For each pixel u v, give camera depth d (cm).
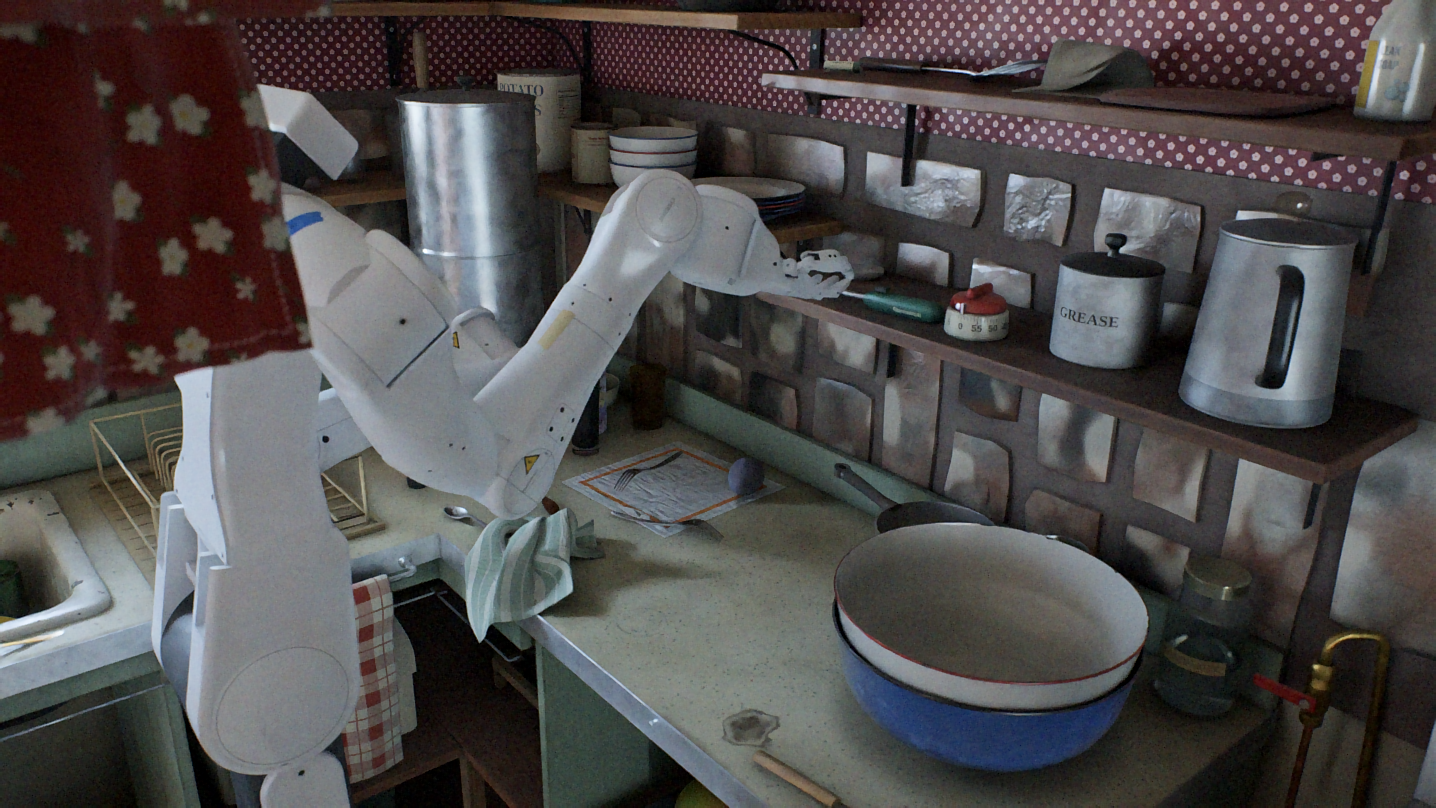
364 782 180.8
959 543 139.0
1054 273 142.7
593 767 168.7
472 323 141.1
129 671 147.4
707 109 190.1
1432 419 111.6
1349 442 103.9
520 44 219.2
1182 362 125.6
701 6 156.6
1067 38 134.5
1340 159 113.4
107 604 147.8
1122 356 122.3
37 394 37.2
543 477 108.2
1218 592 123.5
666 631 144.4
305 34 193.0
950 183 151.7
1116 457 141.4
